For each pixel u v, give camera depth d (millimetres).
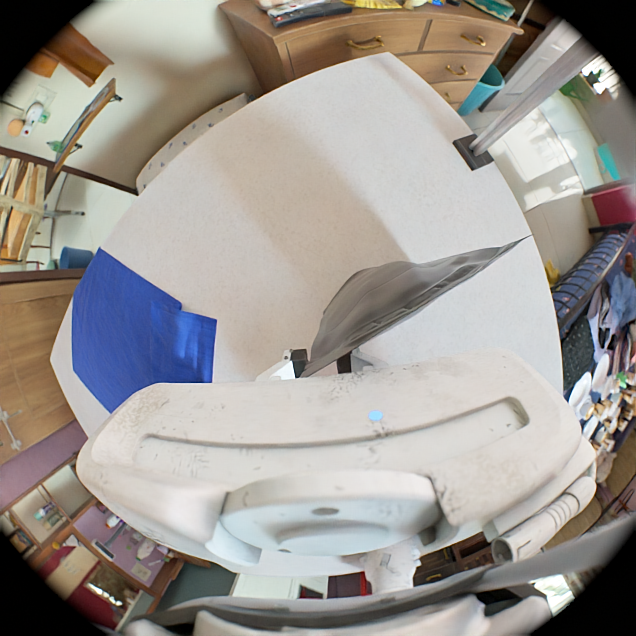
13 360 358
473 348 303
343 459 56
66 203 1138
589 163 649
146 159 660
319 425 67
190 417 73
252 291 321
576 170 713
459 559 703
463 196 270
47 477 292
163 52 246
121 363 371
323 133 275
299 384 90
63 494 344
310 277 310
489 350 88
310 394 83
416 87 241
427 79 433
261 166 291
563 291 564
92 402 418
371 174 281
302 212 298
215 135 287
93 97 220
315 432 64
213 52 349
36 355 514
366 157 277
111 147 463
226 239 313
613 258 402
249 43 304
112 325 360
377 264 300
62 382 440
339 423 67
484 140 207
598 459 501
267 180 294
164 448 59
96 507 480
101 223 1120
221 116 550
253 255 313
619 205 414
